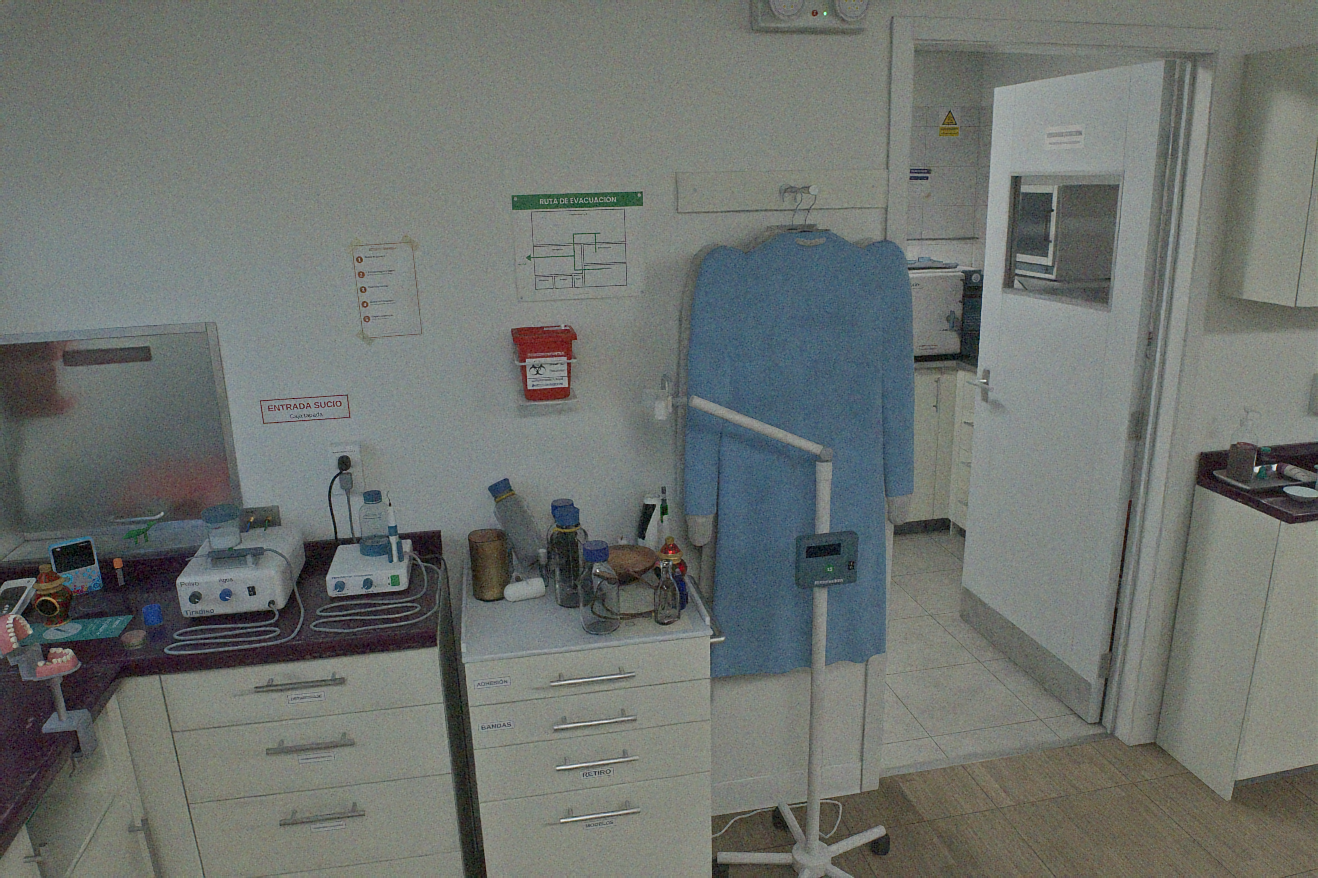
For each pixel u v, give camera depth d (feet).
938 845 8.020
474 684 5.938
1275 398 8.560
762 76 6.840
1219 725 8.453
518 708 6.048
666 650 6.147
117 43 5.947
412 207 6.608
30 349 6.721
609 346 7.167
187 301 6.473
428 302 6.809
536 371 6.678
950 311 13.934
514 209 6.733
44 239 6.175
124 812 5.514
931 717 9.978
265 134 6.284
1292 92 7.125
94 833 5.187
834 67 6.925
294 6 6.104
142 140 6.137
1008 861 7.788
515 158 6.656
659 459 7.498
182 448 7.138
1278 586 7.738
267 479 6.922
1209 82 7.573
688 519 7.116
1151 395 8.634
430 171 6.566
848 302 6.810
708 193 6.946
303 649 5.735
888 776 9.001
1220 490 8.273
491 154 6.616
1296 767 8.403
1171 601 8.960
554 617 6.403
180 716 5.778
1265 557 7.801
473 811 7.699
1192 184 7.883
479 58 6.426
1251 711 8.075
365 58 6.280
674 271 7.109
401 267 6.702
